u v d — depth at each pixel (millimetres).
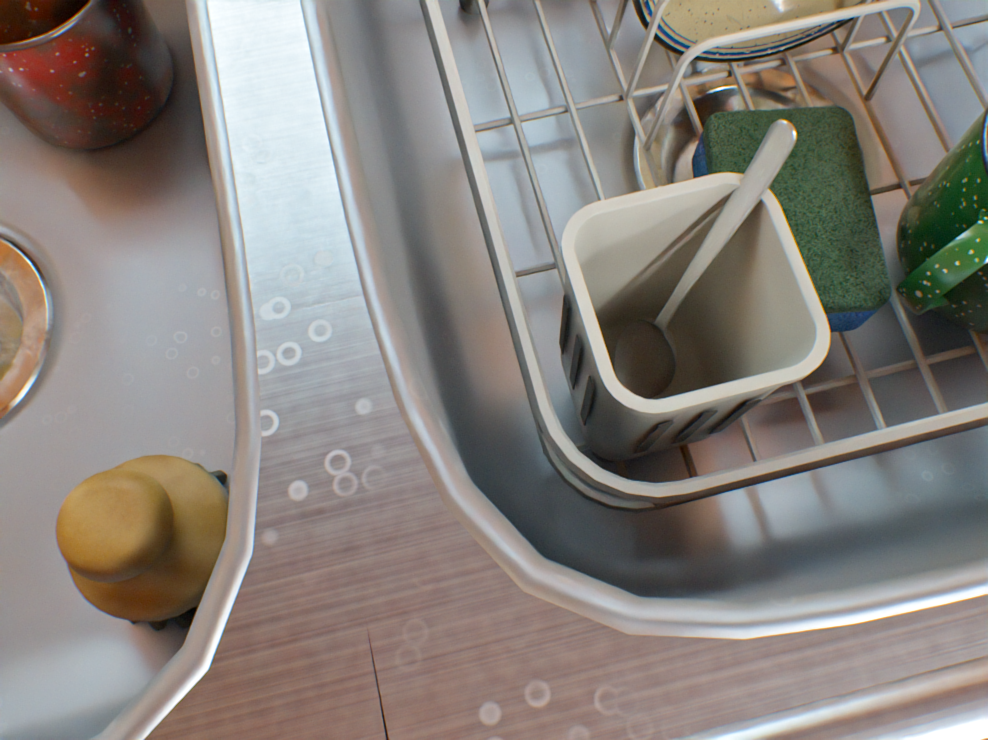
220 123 211
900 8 448
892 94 432
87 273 401
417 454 183
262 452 183
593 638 171
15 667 340
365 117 273
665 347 332
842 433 372
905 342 387
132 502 290
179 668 170
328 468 182
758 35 336
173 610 316
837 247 344
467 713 166
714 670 168
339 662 169
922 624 171
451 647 170
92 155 422
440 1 448
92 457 372
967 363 383
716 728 165
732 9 391
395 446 184
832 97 434
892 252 403
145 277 400
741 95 409
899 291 328
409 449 184
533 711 166
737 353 318
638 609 174
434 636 171
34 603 350
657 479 366
